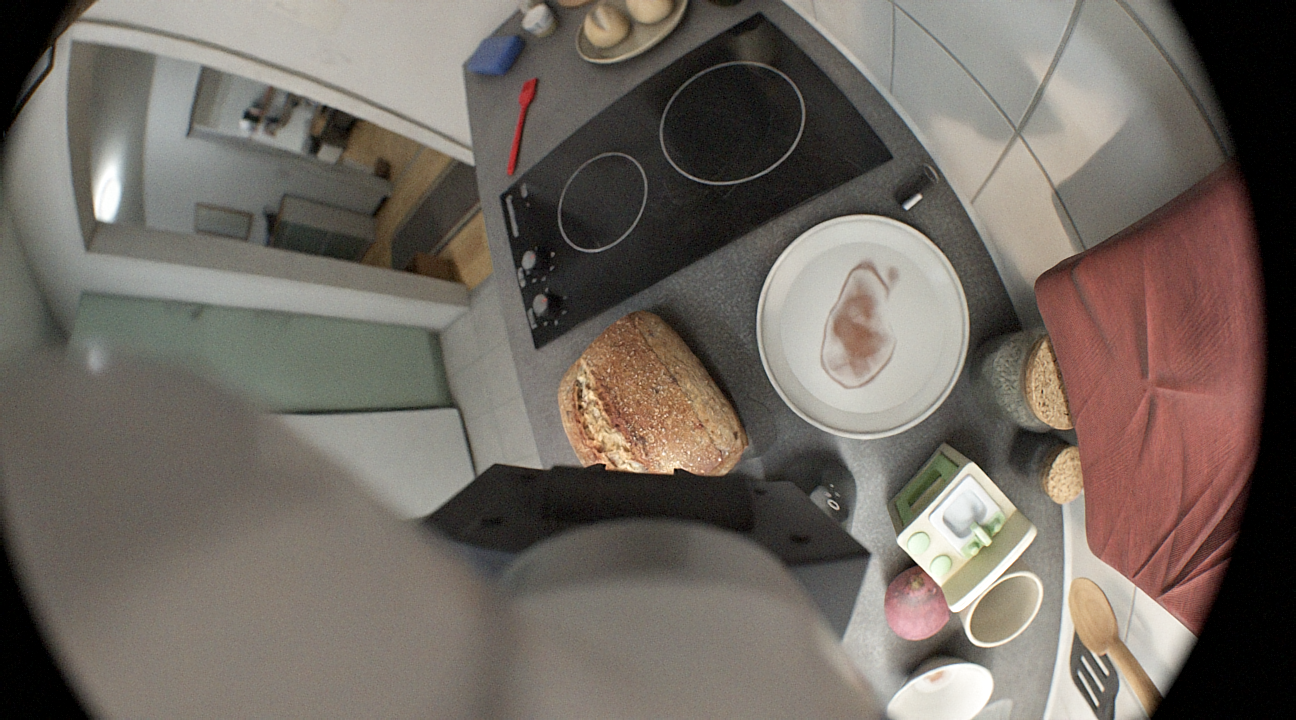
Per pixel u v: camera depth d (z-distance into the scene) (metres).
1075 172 0.094
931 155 0.270
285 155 2.057
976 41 0.118
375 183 2.834
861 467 0.304
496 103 0.654
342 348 1.615
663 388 0.332
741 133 0.381
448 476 1.807
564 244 0.510
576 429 0.366
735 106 0.385
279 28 0.420
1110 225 0.079
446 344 2.213
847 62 0.313
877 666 0.253
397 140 3.128
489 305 1.997
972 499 0.184
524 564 0.060
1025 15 0.064
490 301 1.995
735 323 0.384
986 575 0.141
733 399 0.380
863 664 0.262
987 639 0.146
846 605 0.079
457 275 2.198
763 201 0.366
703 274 0.406
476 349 2.037
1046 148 0.111
